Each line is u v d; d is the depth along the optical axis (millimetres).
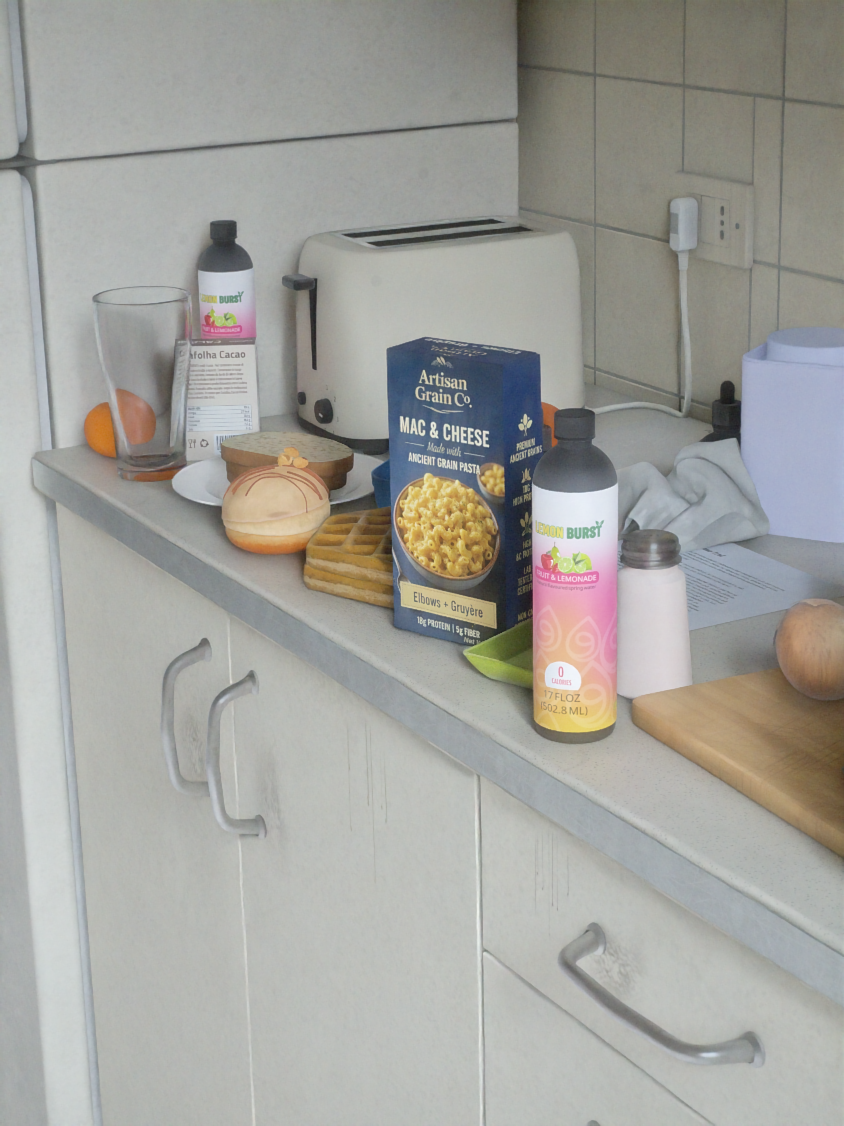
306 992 1833
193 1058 2099
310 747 1742
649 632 1465
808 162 2002
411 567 1605
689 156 2155
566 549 1375
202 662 1909
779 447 1811
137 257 2179
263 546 1789
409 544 1600
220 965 1995
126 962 2223
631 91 2220
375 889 1682
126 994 2240
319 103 2233
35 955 2331
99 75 2113
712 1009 1304
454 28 2286
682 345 2218
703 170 2139
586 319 2362
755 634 1606
